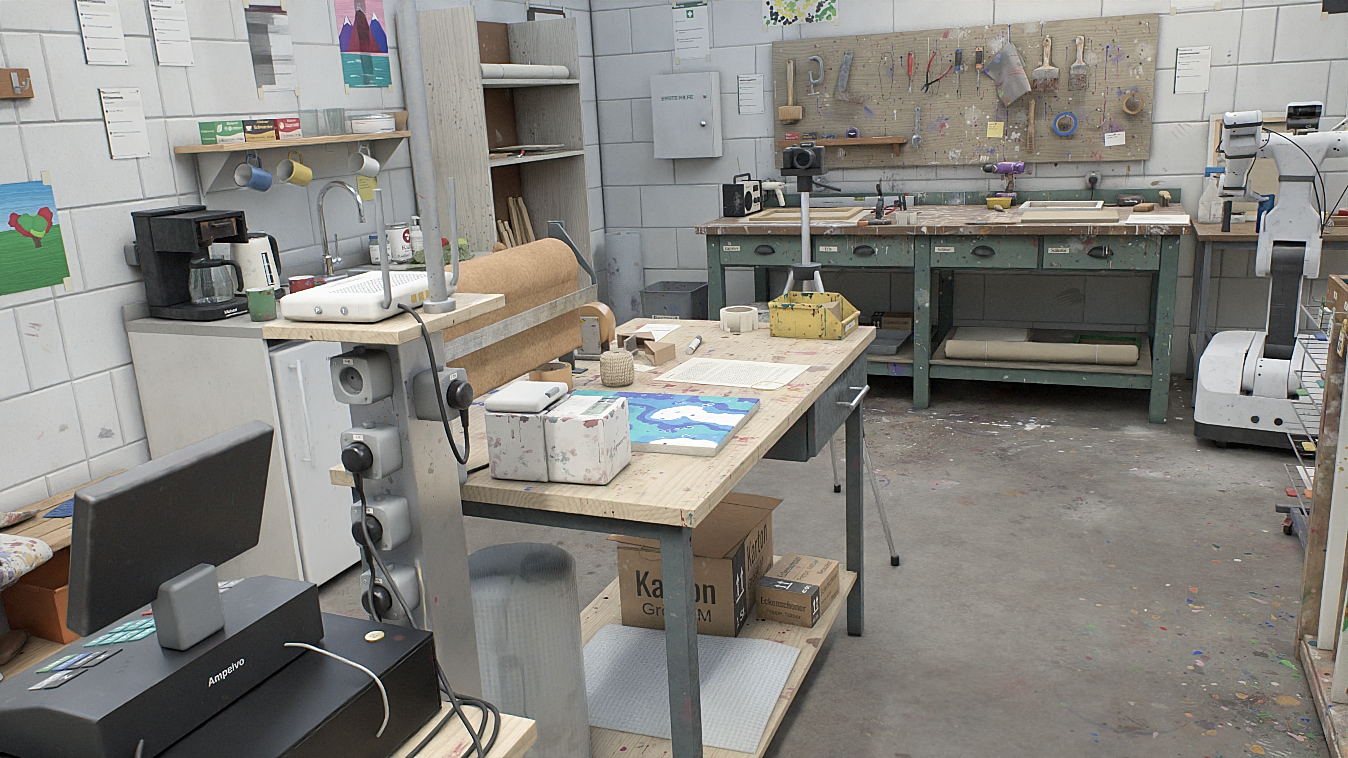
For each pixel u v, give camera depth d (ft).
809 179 10.777
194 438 10.602
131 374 10.735
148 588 3.436
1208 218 15.800
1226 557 10.648
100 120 10.269
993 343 15.665
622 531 5.381
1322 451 8.234
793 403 6.761
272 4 12.242
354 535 4.600
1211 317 16.761
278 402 10.169
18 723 3.310
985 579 10.447
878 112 17.862
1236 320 16.632
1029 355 15.440
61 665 3.614
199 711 3.506
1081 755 7.639
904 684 8.673
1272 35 15.466
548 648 6.312
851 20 17.757
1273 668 8.623
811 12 17.976
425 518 4.742
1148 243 14.308
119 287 10.557
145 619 3.924
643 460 5.827
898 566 10.833
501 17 16.768
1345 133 13.181
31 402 9.747
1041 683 8.583
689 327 9.209
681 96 18.767
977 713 8.218
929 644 9.278
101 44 10.205
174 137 11.068
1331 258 15.902
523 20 17.388
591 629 8.536
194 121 11.297
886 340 17.315
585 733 6.728
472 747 3.899
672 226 20.026
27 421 9.721
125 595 3.347
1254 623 9.343
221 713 3.593
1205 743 7.701
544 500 5.424
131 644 3.645
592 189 20.022
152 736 3.334
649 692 7.460
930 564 10.840
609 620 8.670
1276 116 15.643
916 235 15.519
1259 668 8.634
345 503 11.068
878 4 17.520
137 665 3.455
